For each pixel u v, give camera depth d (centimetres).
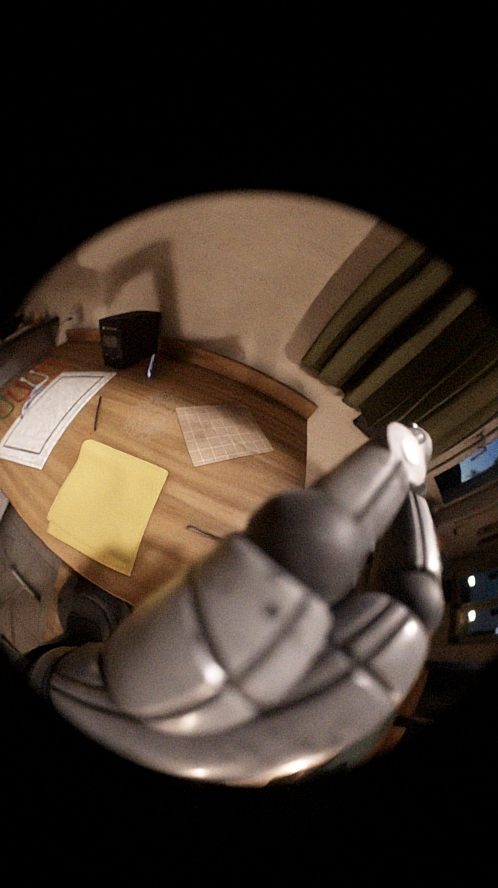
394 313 9.0
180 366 36.6
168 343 33.0
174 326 30.4
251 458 31.2
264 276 16.5
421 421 22.4
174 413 28.4
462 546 92.3
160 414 26.9
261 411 40.0
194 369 38.2
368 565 5.8
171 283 17.2
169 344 33.3
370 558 6.1
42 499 11.1
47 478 12.4
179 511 21.5
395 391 21.0
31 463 10.5
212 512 23.6
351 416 45.5
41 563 33.8
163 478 22.2
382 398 24.2
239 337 33.3
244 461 30.2
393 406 20.8
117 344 20.7
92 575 12.2
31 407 11.1
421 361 13.9
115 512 16.5
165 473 22.5
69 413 17.1
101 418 20.9
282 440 37.9
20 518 31.2
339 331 18.3
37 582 26.9
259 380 41.3
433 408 17.7
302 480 34.6
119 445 21.0
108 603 47.1
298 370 38.6
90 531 13.6
